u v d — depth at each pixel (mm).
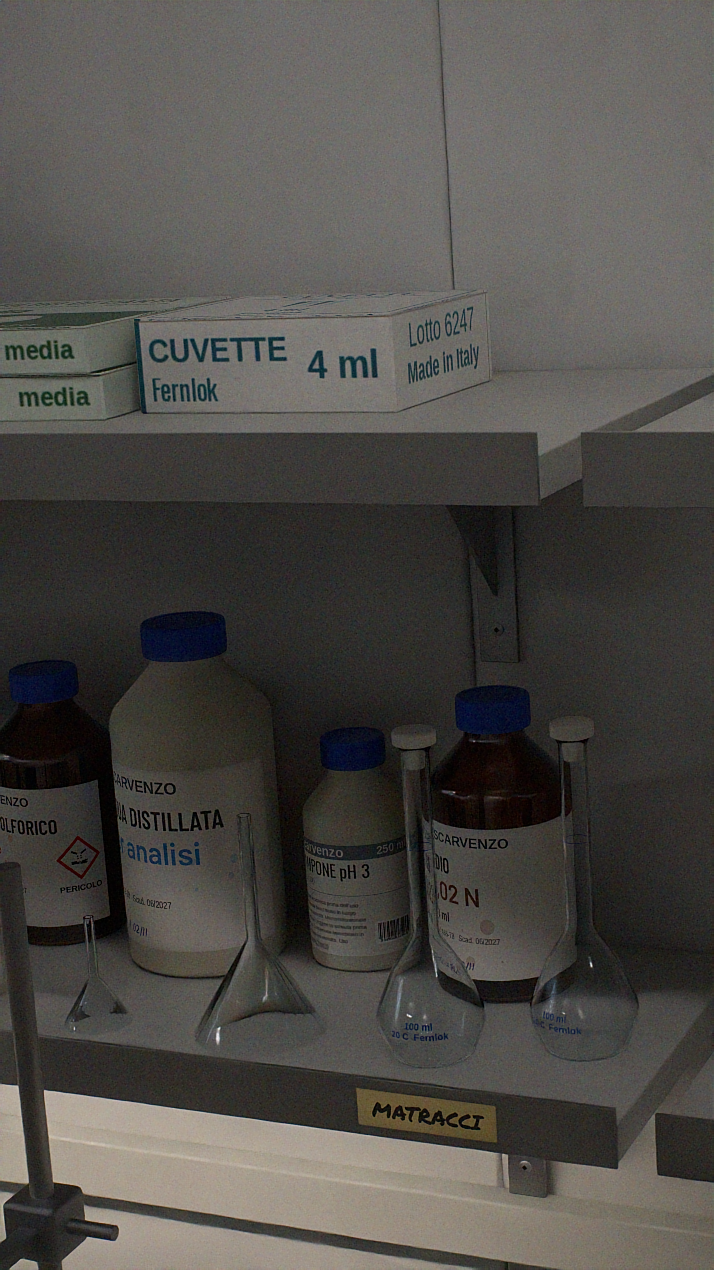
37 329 1177
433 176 1279
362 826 1297
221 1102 1191
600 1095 1135
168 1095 1204
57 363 1176
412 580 1342
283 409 1158
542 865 1246
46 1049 1232
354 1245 1470
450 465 982
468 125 1263
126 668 1440
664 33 1206
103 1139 1516
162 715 1296
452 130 1268
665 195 1226
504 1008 1253
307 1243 1485
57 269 1394
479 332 1219
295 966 1336
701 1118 1079
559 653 1314
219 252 1345
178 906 1314
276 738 1406
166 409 1189
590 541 1290
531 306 1272
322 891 1315
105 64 1348
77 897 1386
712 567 1264
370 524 1345
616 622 1295
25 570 1455
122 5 1334
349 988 1297
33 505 1441
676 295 1236
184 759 1293
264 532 1376
